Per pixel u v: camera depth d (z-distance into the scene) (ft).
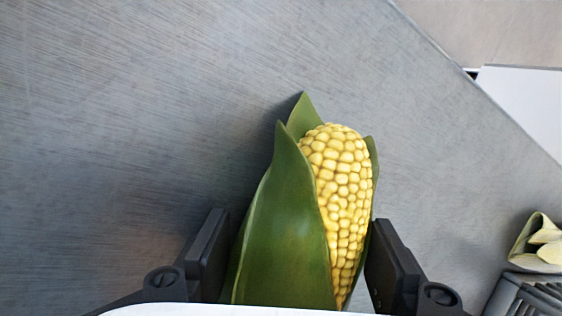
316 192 0.352
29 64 0.313
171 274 0.319
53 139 0.345
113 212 0.404
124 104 0.370
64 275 0.398
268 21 0.429
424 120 0.689
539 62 6.986
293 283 0.374
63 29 0.318
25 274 0.374
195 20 0.380
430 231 0.873
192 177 0.446
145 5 0.348
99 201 0.391
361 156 0.396
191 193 0.453
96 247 0.407
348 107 0.558
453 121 0.751
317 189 0.375
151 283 0.312
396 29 0.557
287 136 0.357
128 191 0.405
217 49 0.405
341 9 0.483
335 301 0.383
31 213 0.357
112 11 0.335
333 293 0.380
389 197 0.716
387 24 0.542
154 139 0.401
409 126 0.668
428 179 0.778
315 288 0.375
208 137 0.438
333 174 0.381
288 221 0.378
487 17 5.431
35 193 0.352
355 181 0.386
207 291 0.348
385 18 0.535
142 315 0.209
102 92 0.354
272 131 0.491
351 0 0.488
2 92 0.310
